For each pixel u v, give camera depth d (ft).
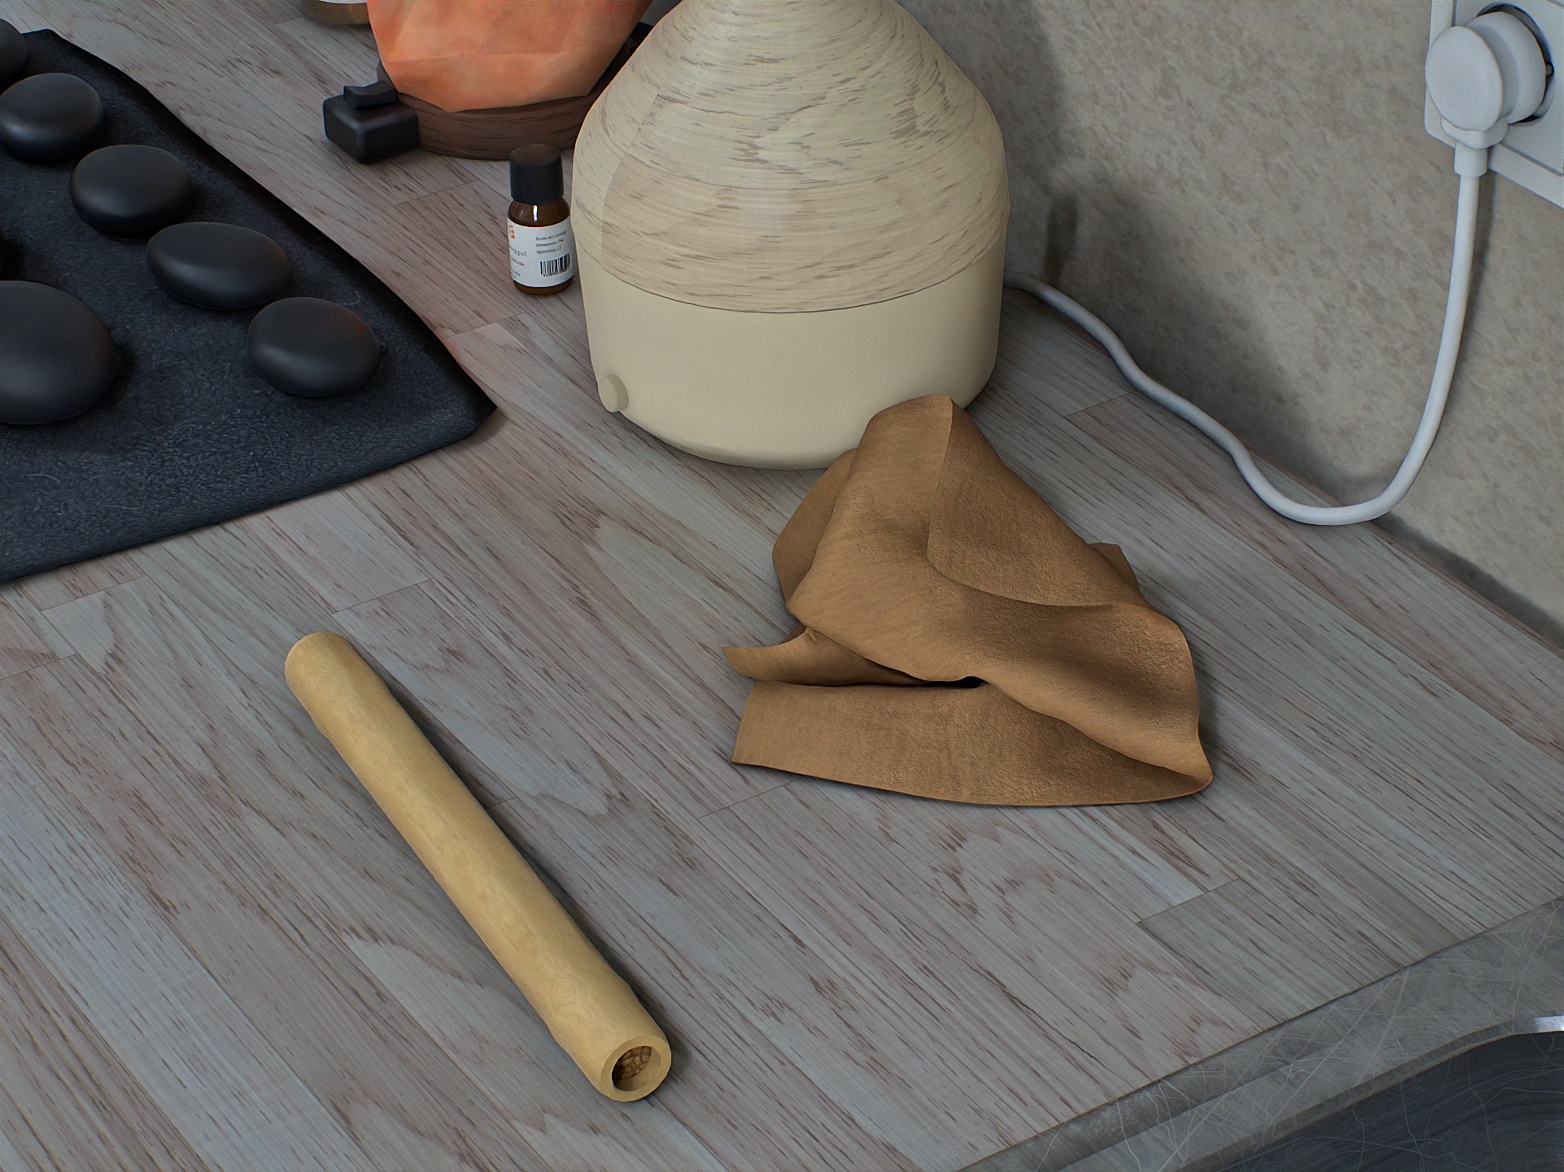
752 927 4.172
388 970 4.127
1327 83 4.682
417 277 5.393
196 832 4.339
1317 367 4.877
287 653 4.630
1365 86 4.622
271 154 5.716
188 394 5.063
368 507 4.897
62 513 4.852
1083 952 4.122
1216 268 4.994
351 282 5.302
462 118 5.648
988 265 4.907
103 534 4.823
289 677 4.487
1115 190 5.133
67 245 5.406
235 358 5.135
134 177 5.405
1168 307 5.113
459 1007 4.073
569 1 5.561
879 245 4.750
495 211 5.549
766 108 4.734
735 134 4.739
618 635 4.643
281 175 5.660
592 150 4.875
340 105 5.694
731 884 4.235
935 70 4.847
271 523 4.872
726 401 4.858
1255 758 4.403
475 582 4.747
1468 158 4.358
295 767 4.437
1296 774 4.376
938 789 4.347
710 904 4.207
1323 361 4.862
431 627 4.668
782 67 4.743
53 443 4.970
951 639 4.391
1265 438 5.020
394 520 4.870
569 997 3.945
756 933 4.163
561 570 4.765
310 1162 3.877
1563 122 4.300
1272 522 4.814
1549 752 4.398
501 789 4.391
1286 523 4.811
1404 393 4.743
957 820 4.321
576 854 4.287
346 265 5.342
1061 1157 3.839
